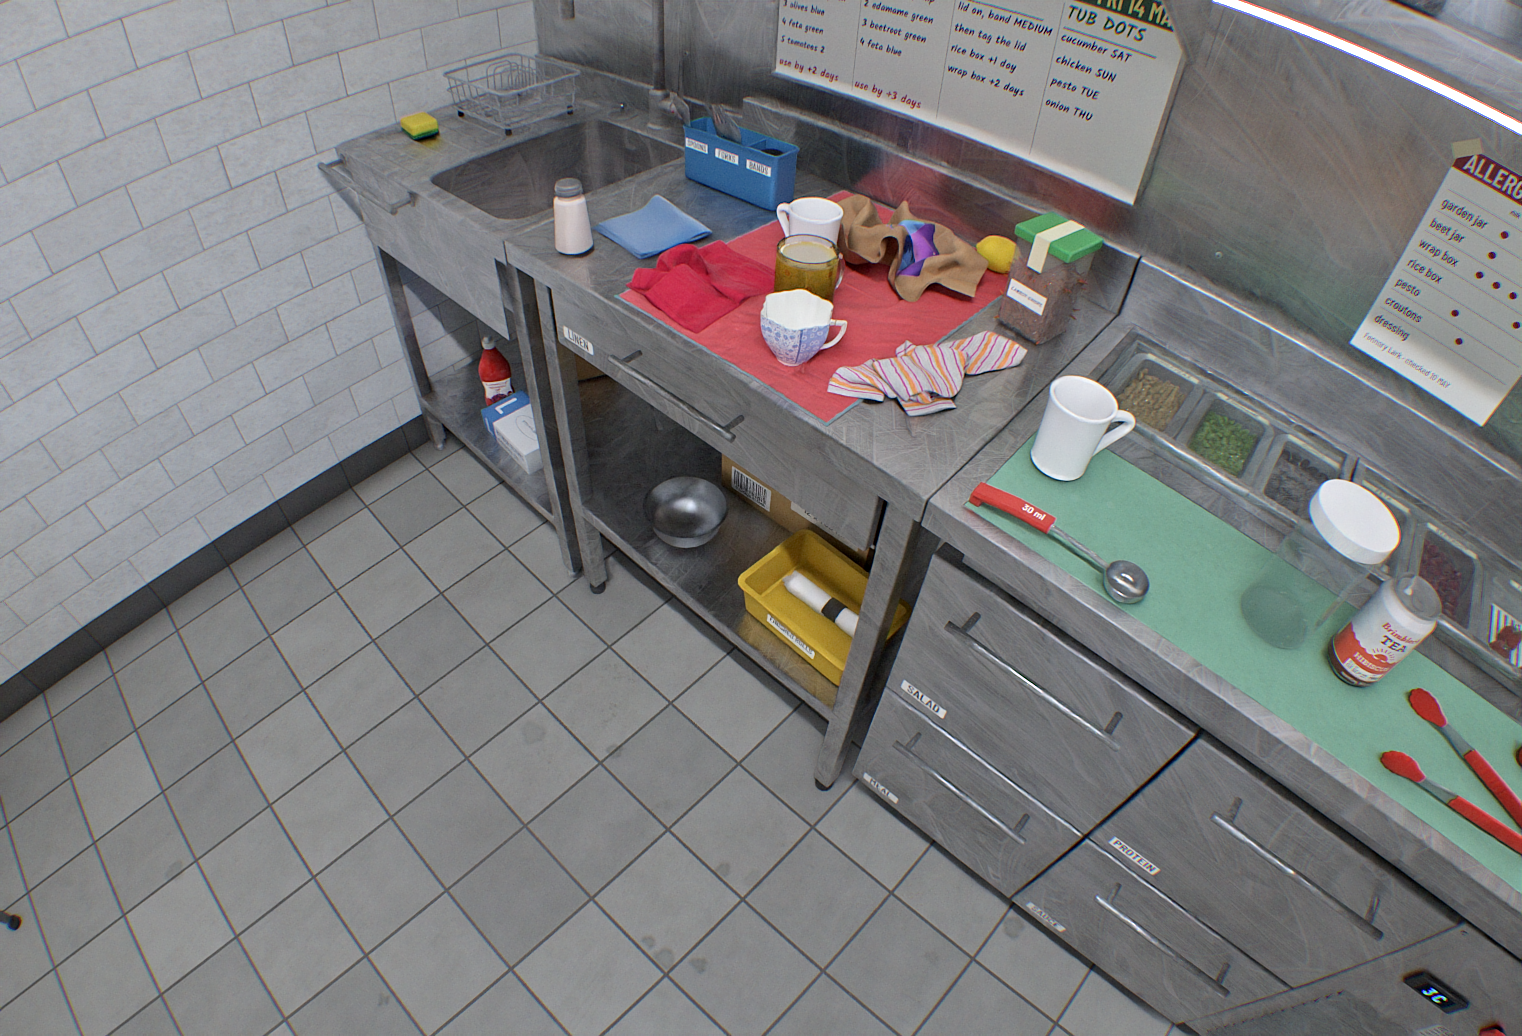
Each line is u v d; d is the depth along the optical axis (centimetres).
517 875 136.2
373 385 190.0
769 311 93.5
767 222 119.6
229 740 149.3
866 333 99.3
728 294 102.3
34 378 120.7
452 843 139.4
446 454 211.2
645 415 194.1
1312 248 82.1
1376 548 55.8
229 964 118.0
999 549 76.1
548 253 111.5
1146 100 86.7
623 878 137.2
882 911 134.2
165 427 149.8
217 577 178.7
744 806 148.1
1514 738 59.7
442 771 149.4
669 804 147.8
